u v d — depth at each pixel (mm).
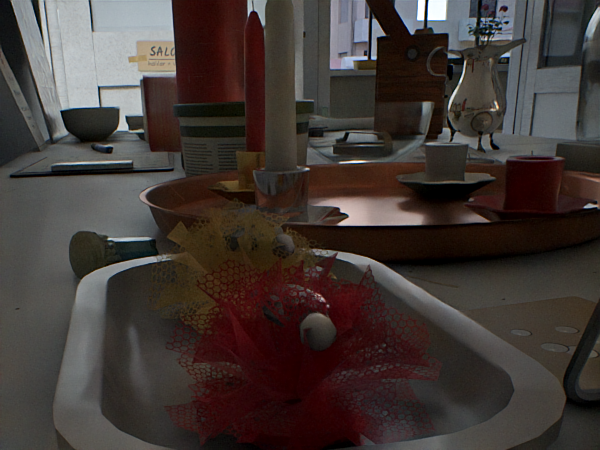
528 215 335
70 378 144
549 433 118
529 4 2795
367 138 1093
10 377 190
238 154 448
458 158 454
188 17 629
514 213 335
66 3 2386
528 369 141
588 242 330
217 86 646
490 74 765
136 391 164
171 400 165
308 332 125
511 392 133
